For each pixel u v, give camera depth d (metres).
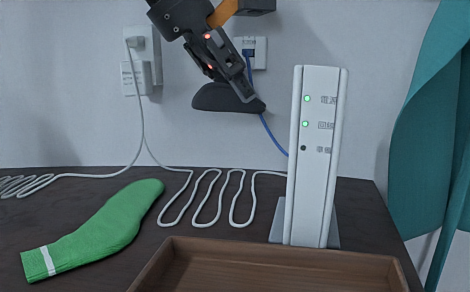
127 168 0.494
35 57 0.471
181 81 0.481
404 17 0.384
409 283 0.279
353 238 0.344
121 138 0.551
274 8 0.351
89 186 0.469
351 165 0.531
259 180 0.488
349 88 0.457
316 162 0.254
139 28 0.412
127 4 0.414
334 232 0.336
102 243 0.306
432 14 0.374
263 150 0.537
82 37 0.448
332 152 0.248
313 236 0.294
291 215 0.286
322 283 0.268
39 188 0.462
